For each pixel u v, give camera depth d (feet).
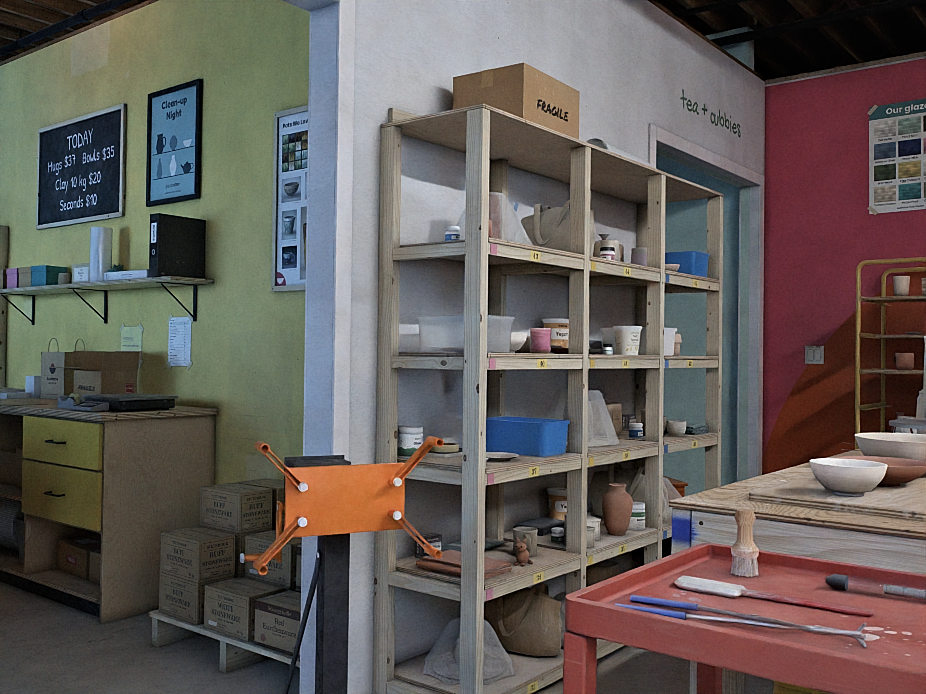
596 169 11.971
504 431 10.459
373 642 9.831
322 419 9.425
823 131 18.565
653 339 12.233
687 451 20.299
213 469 14.001
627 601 4.015
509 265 11.272
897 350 17.604
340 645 7.372
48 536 14.238
